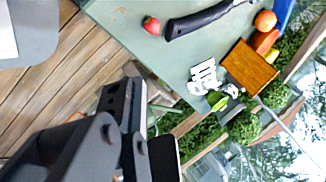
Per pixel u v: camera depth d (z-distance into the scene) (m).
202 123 2.905
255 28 0.502
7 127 1.136
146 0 0.231
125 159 0.050
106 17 0.217
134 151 0.051
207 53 0.449
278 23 0.505
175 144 0.119
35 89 1.054
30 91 1.039
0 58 0.522
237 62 0.491
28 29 0.524
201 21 0.299
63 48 0.973
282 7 0.425
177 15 0.287
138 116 0.070
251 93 0.467
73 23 0.896
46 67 0.992
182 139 3.003
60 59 1.016
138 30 0.266
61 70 1.080
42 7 0.502
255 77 0.457
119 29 0.245
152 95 1.191
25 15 0.487
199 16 0.296
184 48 0.374
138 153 0.053
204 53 0.440
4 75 0.851
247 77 0.473
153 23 0.246
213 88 0.627
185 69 0.448
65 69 1.094
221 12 0.310
